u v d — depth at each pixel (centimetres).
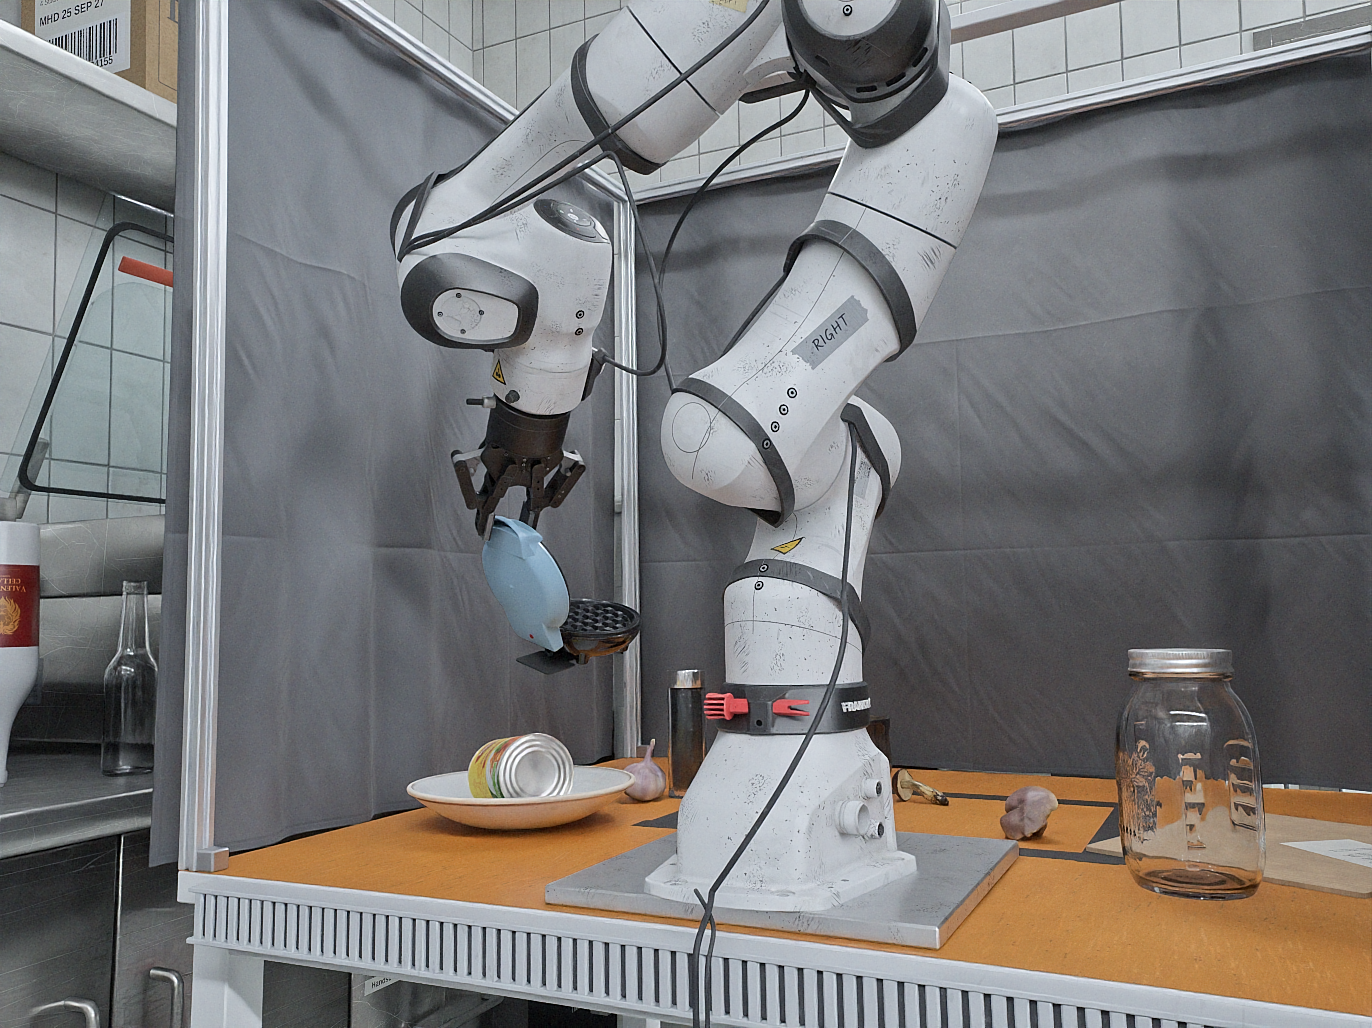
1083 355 146.2
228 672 104.0
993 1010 63.2
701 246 171.6
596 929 75.9
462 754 136.3
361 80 125.6
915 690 152.4
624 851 99.5
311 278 116.9
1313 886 83.5
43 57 151.7
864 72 77.2
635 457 170.9
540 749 107.4
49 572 149.5
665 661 167.3
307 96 118.1
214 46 102.4
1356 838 100.2
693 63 83.5
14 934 105.6
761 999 69.6
